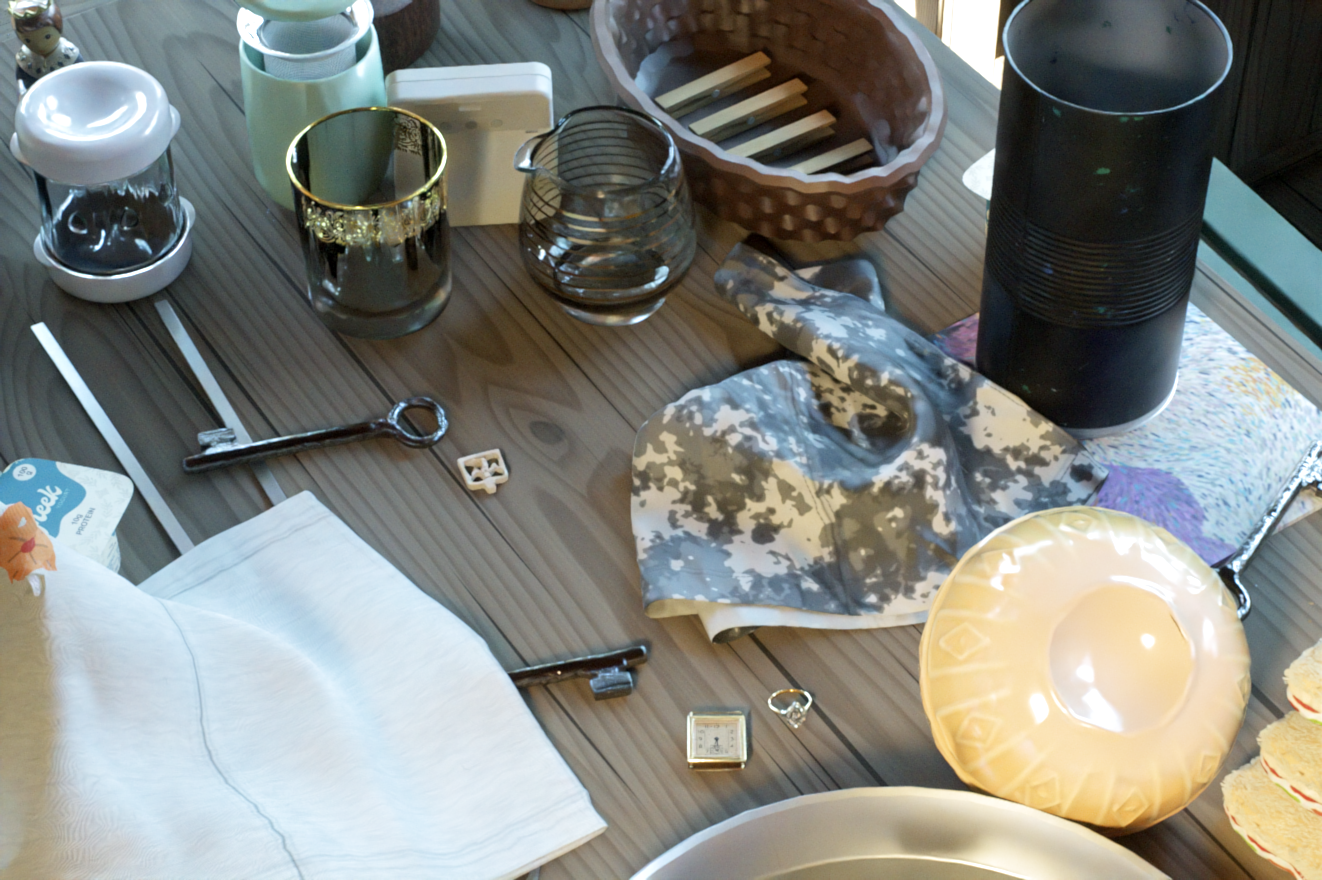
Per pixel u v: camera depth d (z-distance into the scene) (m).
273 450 1.358
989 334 1.362
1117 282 1.294
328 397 1.397
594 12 1.508
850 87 1.545
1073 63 1.326
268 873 1.127
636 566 1.315
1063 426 1.362
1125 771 1.139
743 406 1.339
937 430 1.317
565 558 1.319
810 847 1.185
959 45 2.683
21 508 1.123
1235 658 1.156
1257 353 1.413
